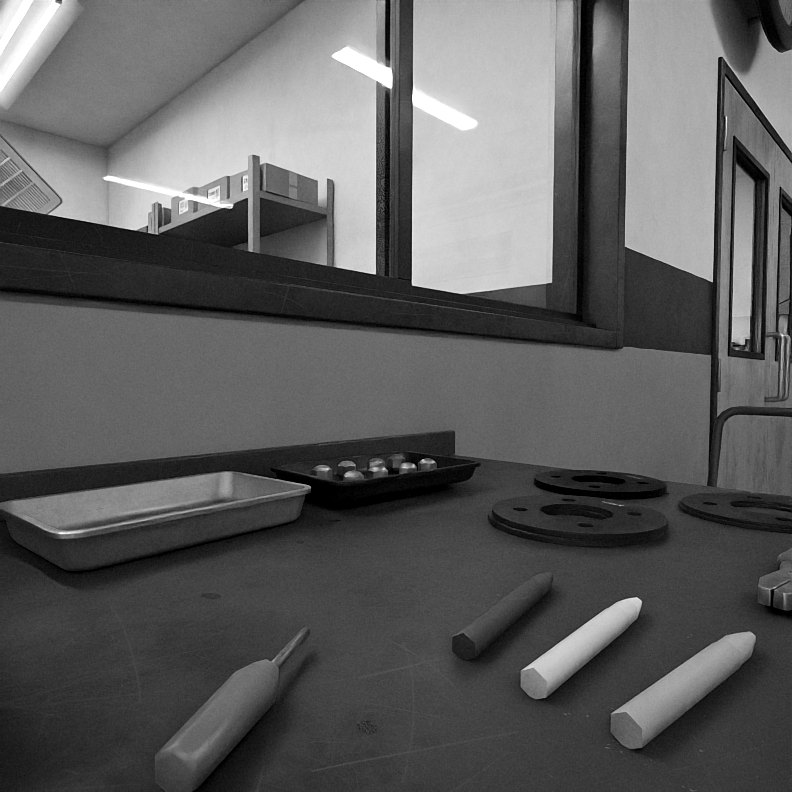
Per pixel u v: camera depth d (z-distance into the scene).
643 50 1.475
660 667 0.249
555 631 0.284
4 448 0.506
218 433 0.653
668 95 1.607
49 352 0.529
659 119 1.565
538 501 0.539
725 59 1.974
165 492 0.530
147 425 0.595
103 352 0.562
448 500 0.589
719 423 1.593
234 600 0.322
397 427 0.862
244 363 0.674
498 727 0.206
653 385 1.585
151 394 0.597
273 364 0.703
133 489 0.509
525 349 1.111
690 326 1.791
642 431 1.538
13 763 0.186
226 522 0.437
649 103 1.512
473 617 0.301
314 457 0.734
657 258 1.581
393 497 0.595
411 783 0.177
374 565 0.383
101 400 0.562
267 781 0.178
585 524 0.458
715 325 1.940
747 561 0.396
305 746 0.195
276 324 0.704
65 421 0.540
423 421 0.904
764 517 0.497
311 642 0.271
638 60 1.455
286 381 0.717
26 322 0.515
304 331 0.735
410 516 0.520
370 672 0.244
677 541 0.444
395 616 0.302
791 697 0.226
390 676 0.241
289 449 0.706
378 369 0.830
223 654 0.259
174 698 0.224
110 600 0.321
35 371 0.521
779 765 0.186
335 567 0.379
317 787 0.175
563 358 1.219
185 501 0.544
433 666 0.249
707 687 0.224
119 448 0.576
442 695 0.227
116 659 0.254
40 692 0.227
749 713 0.215
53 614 0.302
